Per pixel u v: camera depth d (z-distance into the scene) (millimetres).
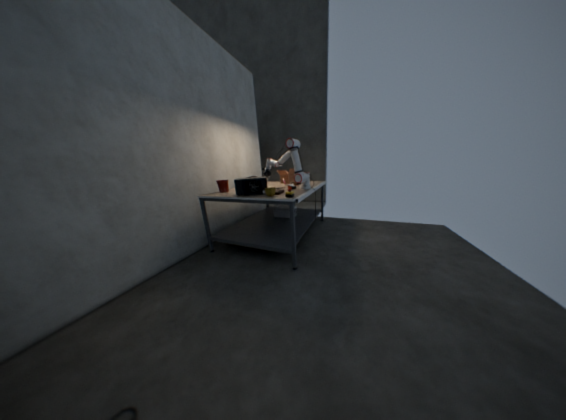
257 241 1914
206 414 738
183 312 1276
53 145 1115
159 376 883
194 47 2026
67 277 1202
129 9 1441
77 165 1217
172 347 1026
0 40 932
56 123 1121
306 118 4386
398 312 1186
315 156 4573
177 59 1845
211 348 1009
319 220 3213
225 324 1160
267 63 4367
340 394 780
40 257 1091
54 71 1103
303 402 760
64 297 1194
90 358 987
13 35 966
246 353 972
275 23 4046
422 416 701
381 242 2221
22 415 763
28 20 1007
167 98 1769
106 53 1325
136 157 1545
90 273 1308
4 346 992
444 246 2042
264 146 5056
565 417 680
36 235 1073
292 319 1173
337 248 2121
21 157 1010
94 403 791
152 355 986
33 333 1082
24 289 1043
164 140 1764
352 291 1401
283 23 3984
